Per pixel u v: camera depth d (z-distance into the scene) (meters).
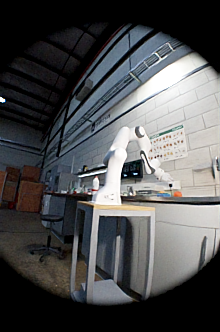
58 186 3.290
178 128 1.553
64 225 2.191
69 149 4.938
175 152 1.522
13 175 9.950
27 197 5.024
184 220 0.713
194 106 1.436
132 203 1.066
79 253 1.794
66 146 5.371
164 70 1.938
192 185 1.285
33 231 2.557
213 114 1.238
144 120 2.079
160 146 1.715
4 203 6.462
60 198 2.413
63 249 1.869
